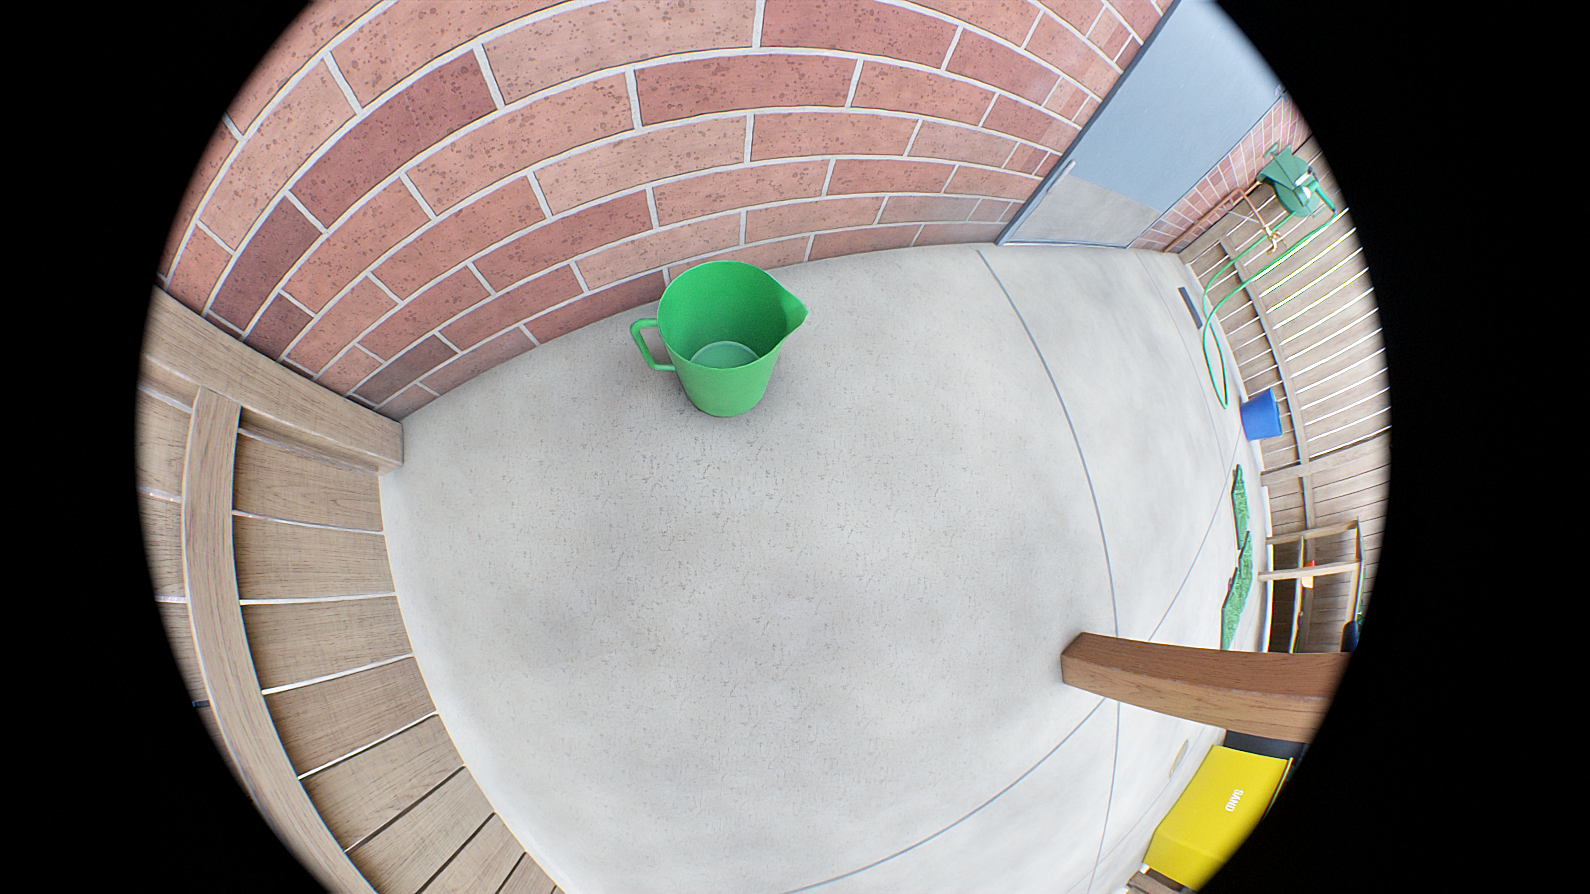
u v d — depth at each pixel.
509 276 0.347
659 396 0.498
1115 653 0.330
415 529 0.409
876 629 0.442
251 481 0.111
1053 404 0.557
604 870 0.272
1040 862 0.265
